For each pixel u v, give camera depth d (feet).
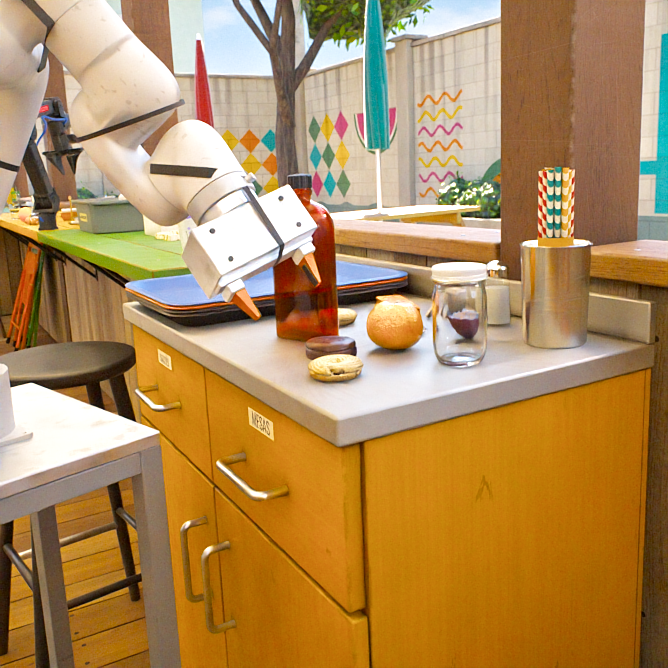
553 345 2.847
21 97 2.827
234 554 3.289
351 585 2.349
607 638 3.022
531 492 2.670
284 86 31.852
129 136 2.605
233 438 3.099
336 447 2.288
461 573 2.553
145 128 2.610
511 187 3.521
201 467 3.549
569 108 3.155
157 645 2.884
